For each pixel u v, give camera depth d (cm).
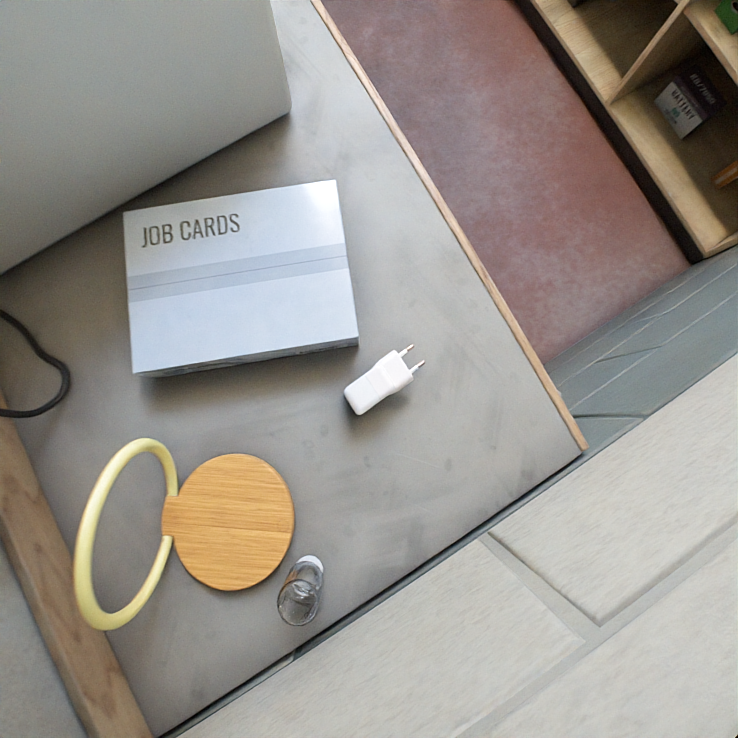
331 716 30.1
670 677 17.9
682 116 135.2
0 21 26.7
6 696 31.8
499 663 25.2
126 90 36.5
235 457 44.2
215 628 43.3
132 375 46.6
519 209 146.4
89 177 42.3
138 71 35.6
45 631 37.4
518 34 156.1
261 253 43.6
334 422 46.3
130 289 42.8
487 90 152.5
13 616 36.2
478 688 24.3
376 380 42.4
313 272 43.4
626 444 43.3
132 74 35.6
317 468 45.7
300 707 33.5
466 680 25.5
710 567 22.1
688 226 135.9
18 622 36.4
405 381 43.3
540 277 143.2
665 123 140.4
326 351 47.4
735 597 19.5
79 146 38.6
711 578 21.4
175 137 44.0
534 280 143.0
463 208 146.0
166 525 43.3
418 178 50.4
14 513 39.8
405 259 49.0
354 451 46.0
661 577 24.0
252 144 50.6
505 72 153.7
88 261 48.3
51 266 48.1
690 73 129.8
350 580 44.2
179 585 43.8
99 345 47.0
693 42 130.9
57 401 44.7
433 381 47.2
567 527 35.2
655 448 38.6
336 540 44.7
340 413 46.5
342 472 45.6
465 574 38.3
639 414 49.3
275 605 43.7
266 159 50.4
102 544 44.1
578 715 18.9
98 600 43.4
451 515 45.3
